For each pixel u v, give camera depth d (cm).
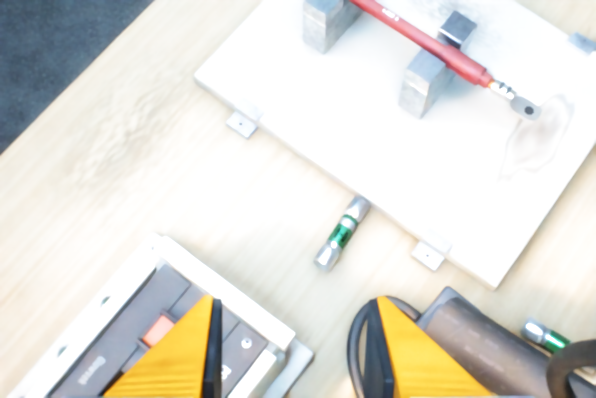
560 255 64.4
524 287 63.3
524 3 72.9
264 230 63.5
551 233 65.0
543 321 62.4
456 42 63.6
